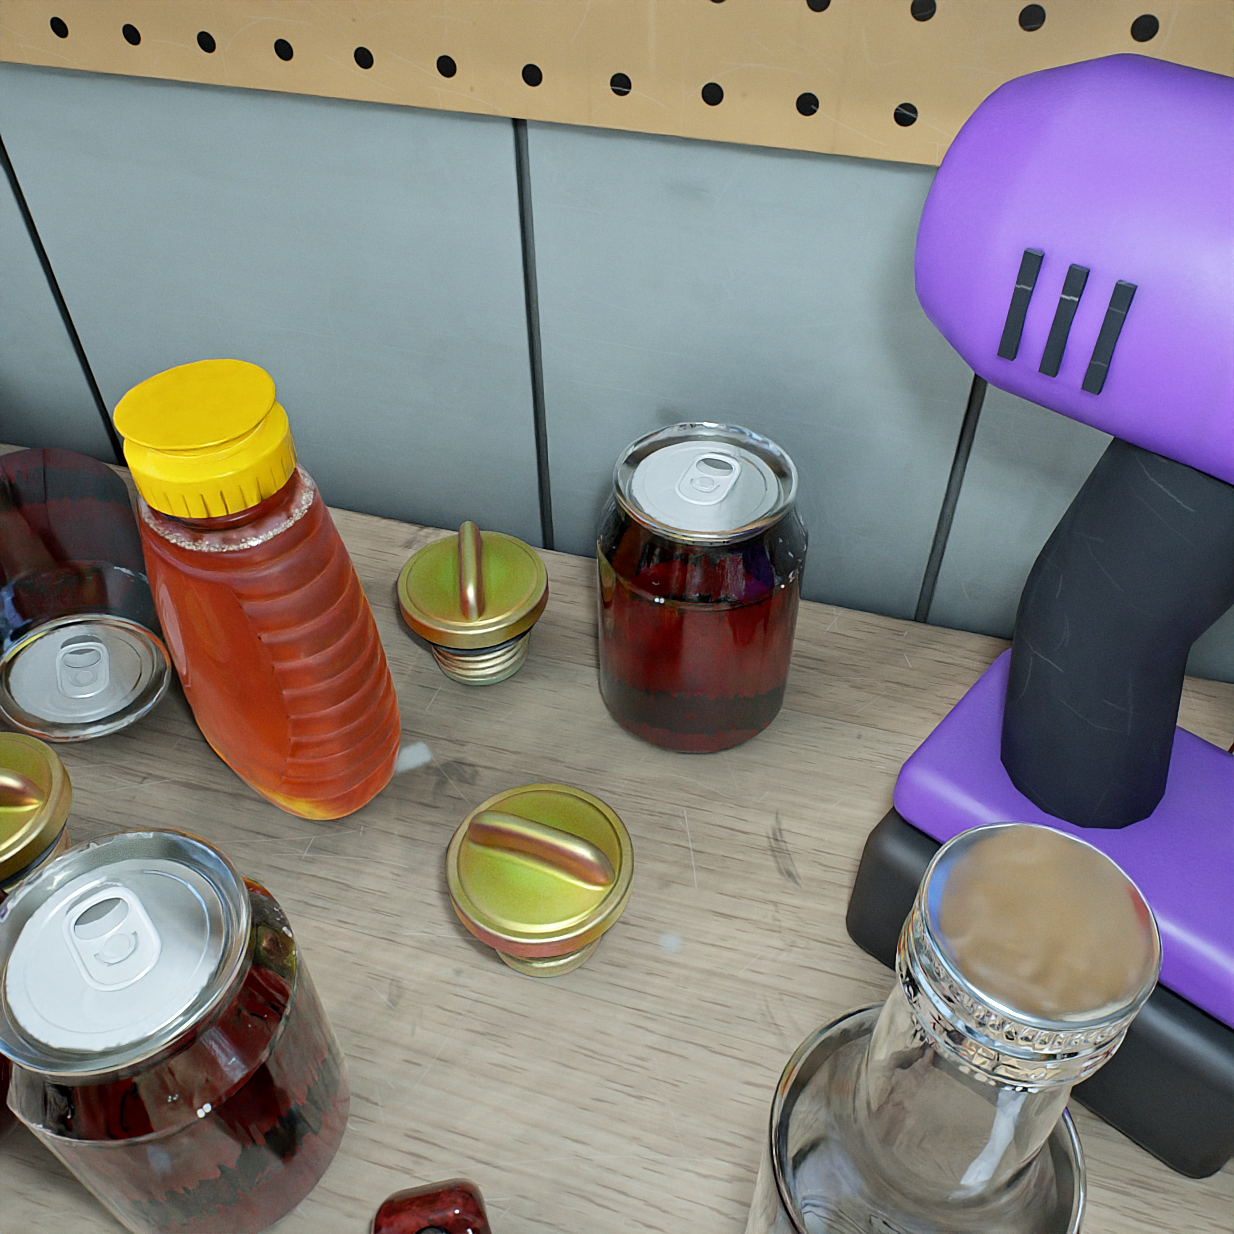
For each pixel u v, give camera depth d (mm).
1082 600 236
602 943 340
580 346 399
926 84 285
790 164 333
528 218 375
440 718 402
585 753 390
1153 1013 268
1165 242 177
